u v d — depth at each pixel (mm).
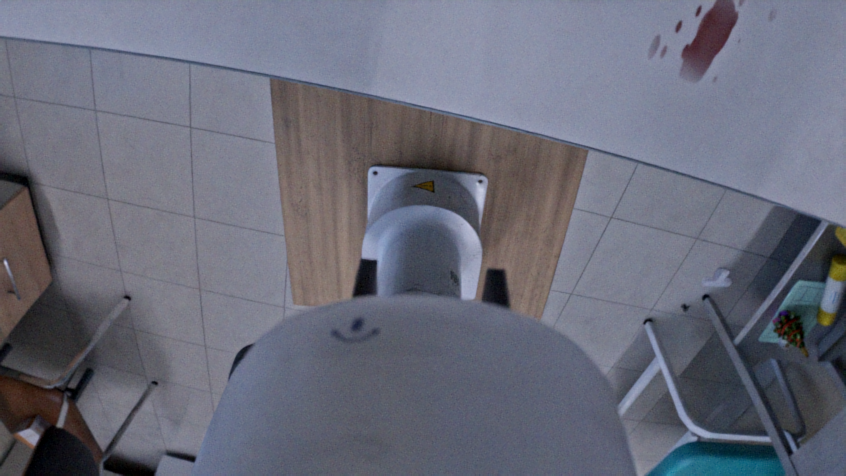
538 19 253
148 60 1153
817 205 307
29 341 1876
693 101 273
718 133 283
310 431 62
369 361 70
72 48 1129
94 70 1167
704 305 1506
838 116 267
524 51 264
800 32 240
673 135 287
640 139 290
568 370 76
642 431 1995
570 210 553
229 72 1172
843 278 1091
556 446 62
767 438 1261
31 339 1866
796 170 293
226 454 64
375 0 251
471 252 501
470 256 504
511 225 569
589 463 63
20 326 1821
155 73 1174
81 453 1330
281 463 58
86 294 1668
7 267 1234
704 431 1244
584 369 79
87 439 1461
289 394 68
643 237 1404
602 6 246
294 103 493
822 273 1155
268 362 77
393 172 530
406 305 81
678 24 246
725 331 1377
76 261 1574
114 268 1581
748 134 282
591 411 71
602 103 278
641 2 242
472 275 519
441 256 450
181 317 1702
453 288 428
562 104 280
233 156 1312
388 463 56
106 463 2497
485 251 593
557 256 592
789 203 308
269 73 277
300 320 83
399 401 64
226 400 77
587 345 1682
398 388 66
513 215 561
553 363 76
